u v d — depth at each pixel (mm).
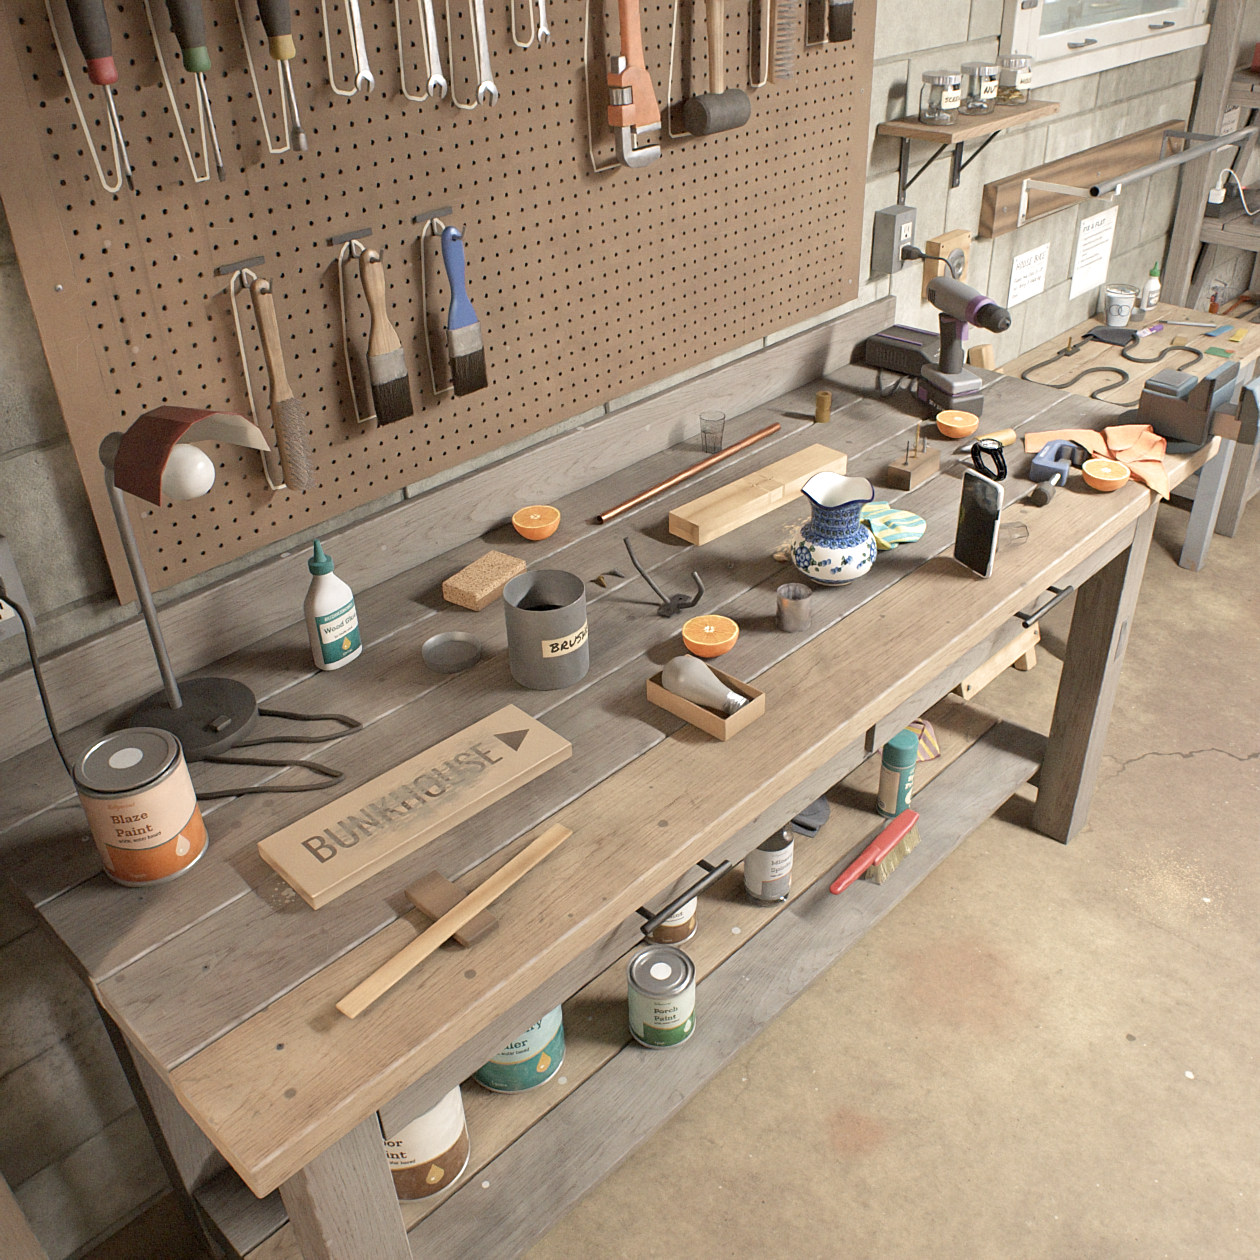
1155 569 3441
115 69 1170
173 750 1211
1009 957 2267
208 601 1530
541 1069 1835
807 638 1577
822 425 2145
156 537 1444
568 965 1294
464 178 1575
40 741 1431
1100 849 2500
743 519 1838
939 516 1847
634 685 1500
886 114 2226
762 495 1848
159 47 1239
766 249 2075
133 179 1270
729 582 1701
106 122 1229
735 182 1956
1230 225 3259
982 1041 2110
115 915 1195
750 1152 1944
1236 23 3007
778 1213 1854
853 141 2140
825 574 1650
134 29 1215
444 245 1544
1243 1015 2134
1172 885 2407
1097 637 2256
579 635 1479
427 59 1470
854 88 2088
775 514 1868
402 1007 1091
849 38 1953
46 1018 1608
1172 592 3335
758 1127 1982
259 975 1126
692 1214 1857
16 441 1308
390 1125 1168
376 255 1474
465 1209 1684
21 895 1232
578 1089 1846
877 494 1915
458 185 1572
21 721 1404
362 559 1687
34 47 1154
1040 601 1902
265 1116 998
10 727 1396
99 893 1221
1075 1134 1949
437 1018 1080
